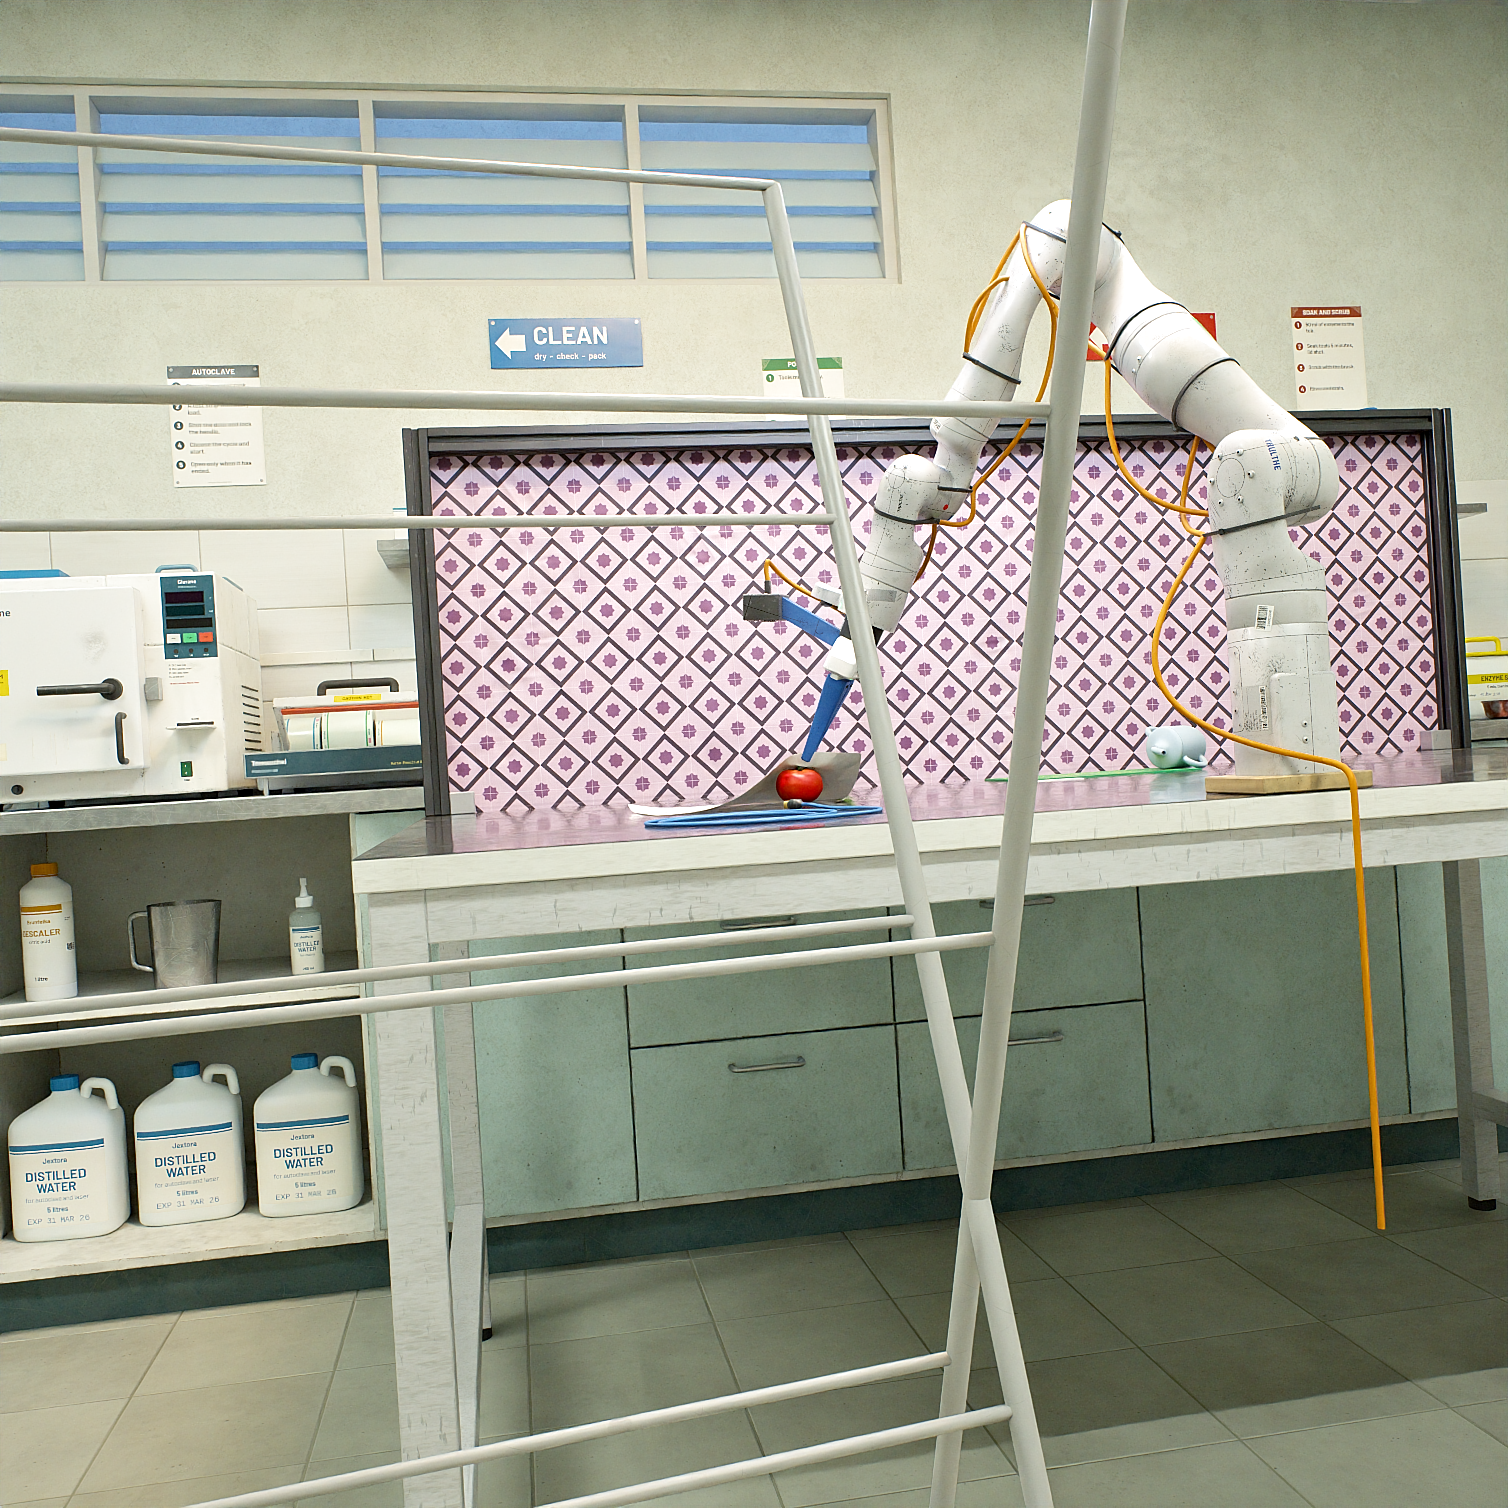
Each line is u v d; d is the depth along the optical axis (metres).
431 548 2.316
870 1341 2.208
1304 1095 2.811
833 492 0.857
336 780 2.712
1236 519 1.352
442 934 1.177
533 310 3.188
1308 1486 1.711
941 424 1.669
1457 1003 2.640
